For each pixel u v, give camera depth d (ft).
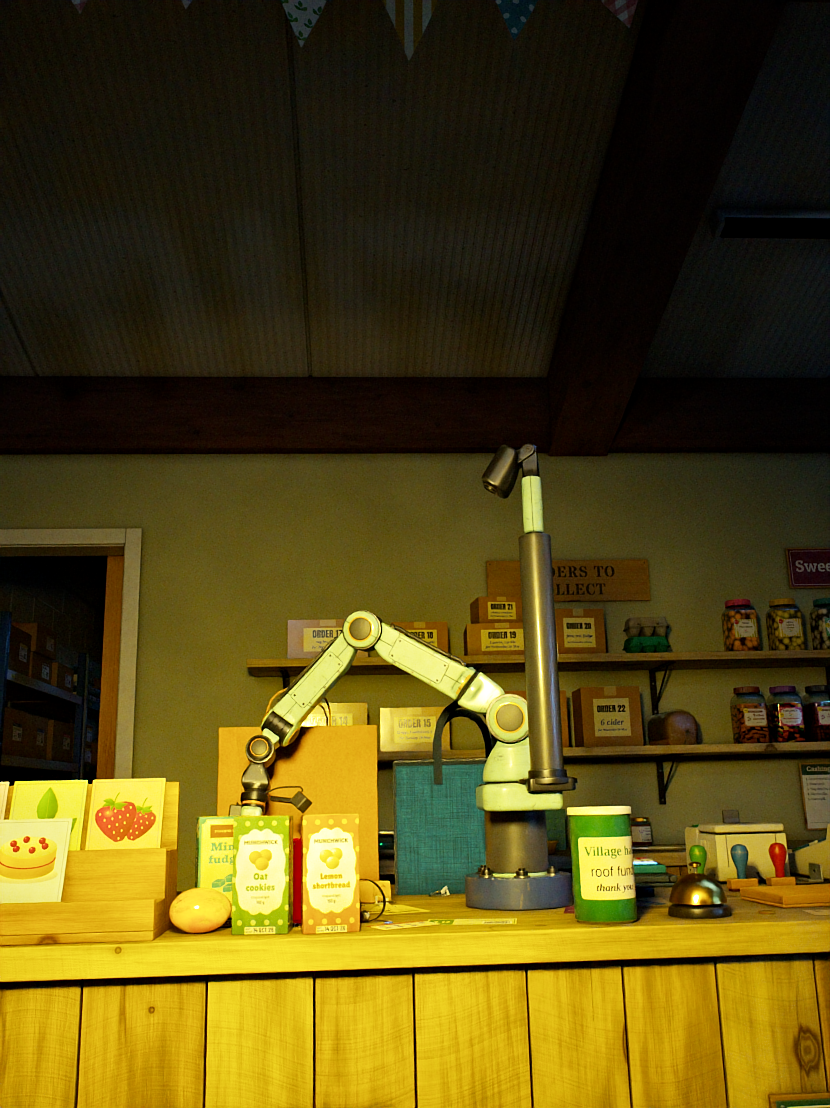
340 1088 4.063
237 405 12.586
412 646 5.467
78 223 10.383
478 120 9.464
